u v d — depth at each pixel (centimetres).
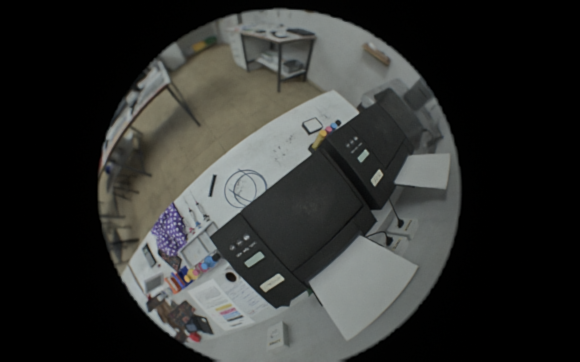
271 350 19.9
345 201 33.3
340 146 35.7
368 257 25.3
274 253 31.7
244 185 48.6
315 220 32.4
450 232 13.5
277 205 32.8
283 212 32.6
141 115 145.9
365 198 37.7
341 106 55.9
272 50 134.2
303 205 32.9
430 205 26.6
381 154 36.0
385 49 42.9
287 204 32.9
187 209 46.6
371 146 36.2
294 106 143.6
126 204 118.8
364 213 32.8
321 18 51.2
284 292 29.2
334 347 14.6
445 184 16.8
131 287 35.6
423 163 28.5
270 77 153.1
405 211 38.3
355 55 70.5
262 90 147.8
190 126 138.1
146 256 39.9
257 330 34.6
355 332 12.0
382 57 47.2
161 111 144.7
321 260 31.1
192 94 148.6
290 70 123.9
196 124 138.4
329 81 125.0
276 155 50.6
